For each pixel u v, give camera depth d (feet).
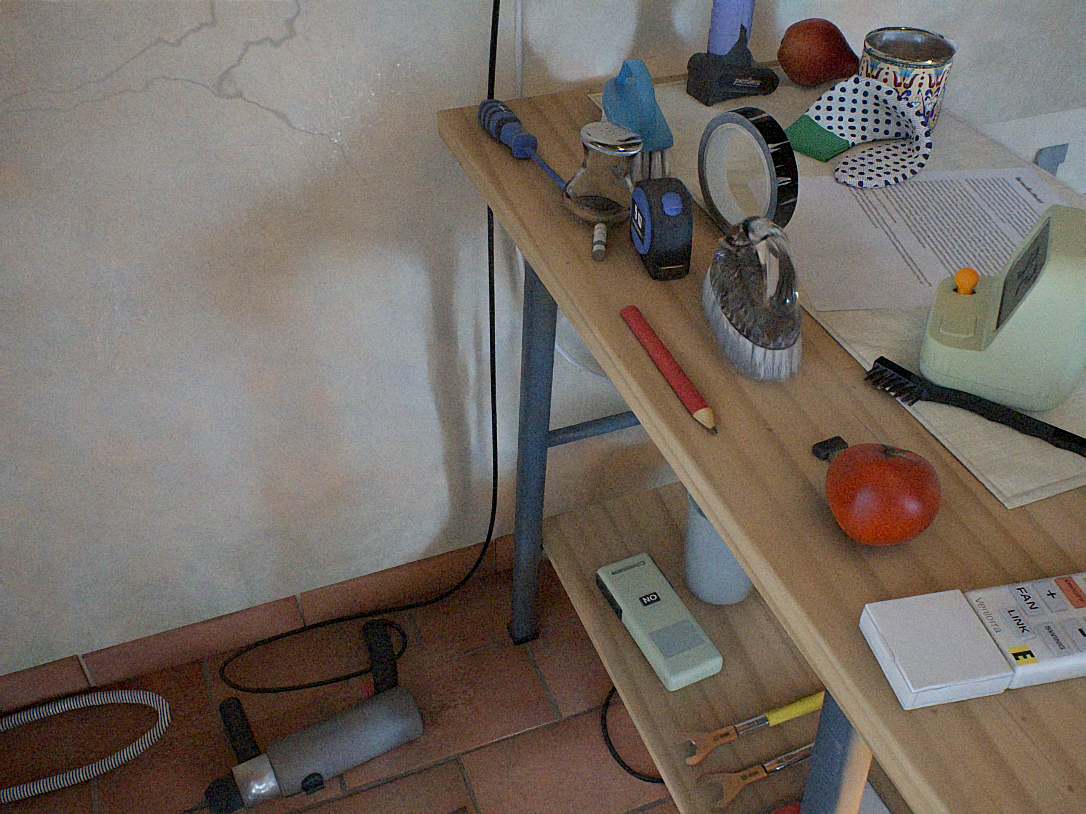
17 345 3.562
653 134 2.949
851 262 2.713
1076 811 1.539
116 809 4.278
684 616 4.037
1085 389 2.311
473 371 4.404
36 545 4.125
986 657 1.677
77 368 3.702
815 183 3.052
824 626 1.800
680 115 3.416
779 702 3.845
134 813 4.265
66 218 3.349
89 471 3.998
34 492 3.964
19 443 3.806
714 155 2.805
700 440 2.174
